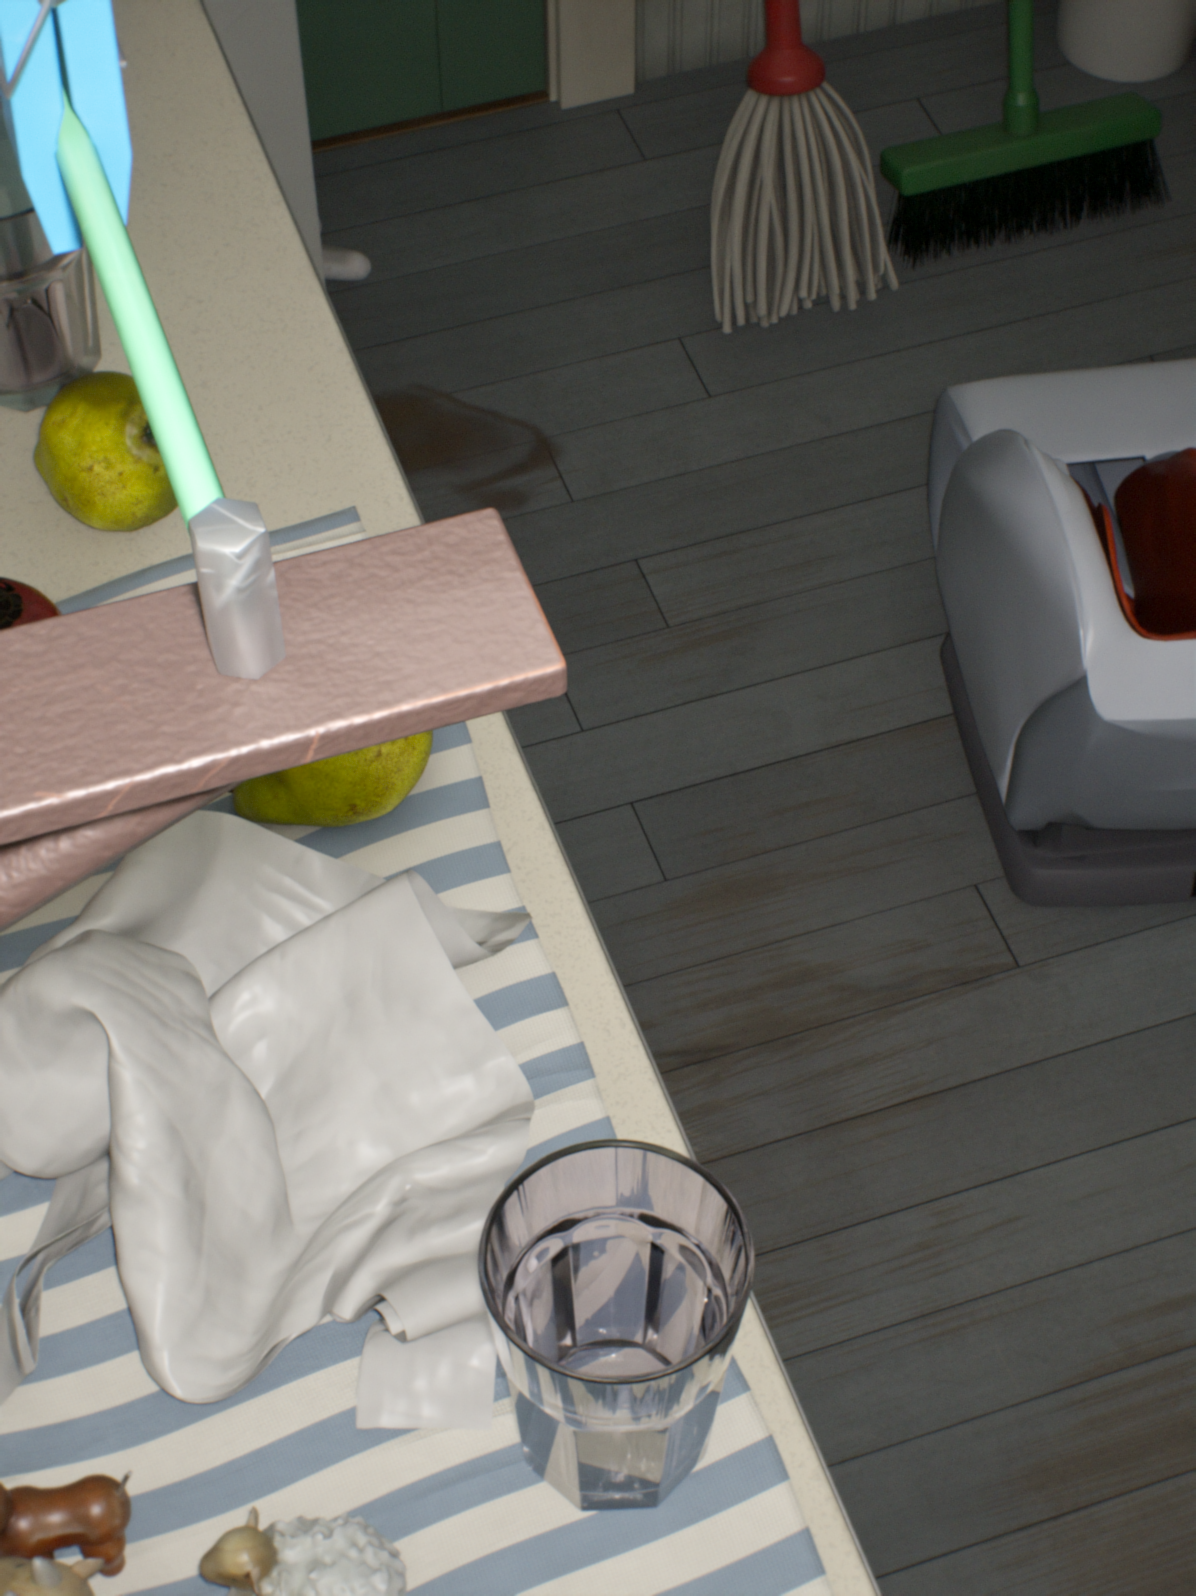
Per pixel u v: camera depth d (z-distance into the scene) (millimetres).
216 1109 987
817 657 2388
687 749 2327
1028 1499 1916
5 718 275
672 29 2837
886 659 2386
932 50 2902
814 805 2289
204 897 1082
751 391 2590
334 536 1240
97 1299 1008
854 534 2477
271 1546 894
